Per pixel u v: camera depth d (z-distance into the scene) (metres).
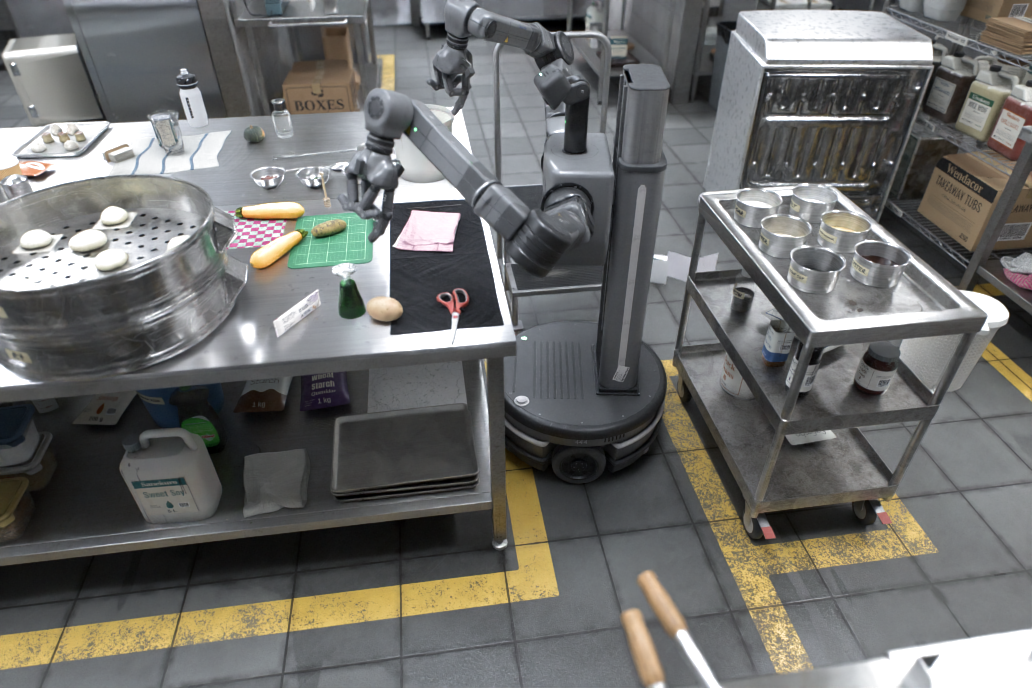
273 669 1.751
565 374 2.275
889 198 3.563
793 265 1.749
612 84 5.621
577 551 2.033
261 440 2.092
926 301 1.718
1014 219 3.045
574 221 1.560
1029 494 2.204
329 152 2.341
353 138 2.505
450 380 2.313
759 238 1.977
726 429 2.199
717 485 2.234
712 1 7.474
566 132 1.786
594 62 5.278
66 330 1.333
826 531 2.090
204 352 1.498
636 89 1.630
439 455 1.980
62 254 1.543
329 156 2.371
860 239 1.882
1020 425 2.455
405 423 2.090
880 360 1.793
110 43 3.549
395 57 6.264
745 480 1.990
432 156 1.442
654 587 0.997
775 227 1.957
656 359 2.339
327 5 3.722
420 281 1.726
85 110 4.861
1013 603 1.897
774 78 3.019
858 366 1.869
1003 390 2.605
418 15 7.136
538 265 1.348
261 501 1.867
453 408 2.139
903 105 3.078
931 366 2.527
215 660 1.770
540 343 2.407
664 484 2.238
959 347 1.678
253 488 1.933
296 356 1.487
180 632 1.831
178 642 1.809
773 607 1.888
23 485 1.816
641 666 0.904
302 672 1.745
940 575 1.968
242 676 1.737
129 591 1.928
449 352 1.526
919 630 1.834
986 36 2.874
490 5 6.622
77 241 1.541
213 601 1.903
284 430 2.126
